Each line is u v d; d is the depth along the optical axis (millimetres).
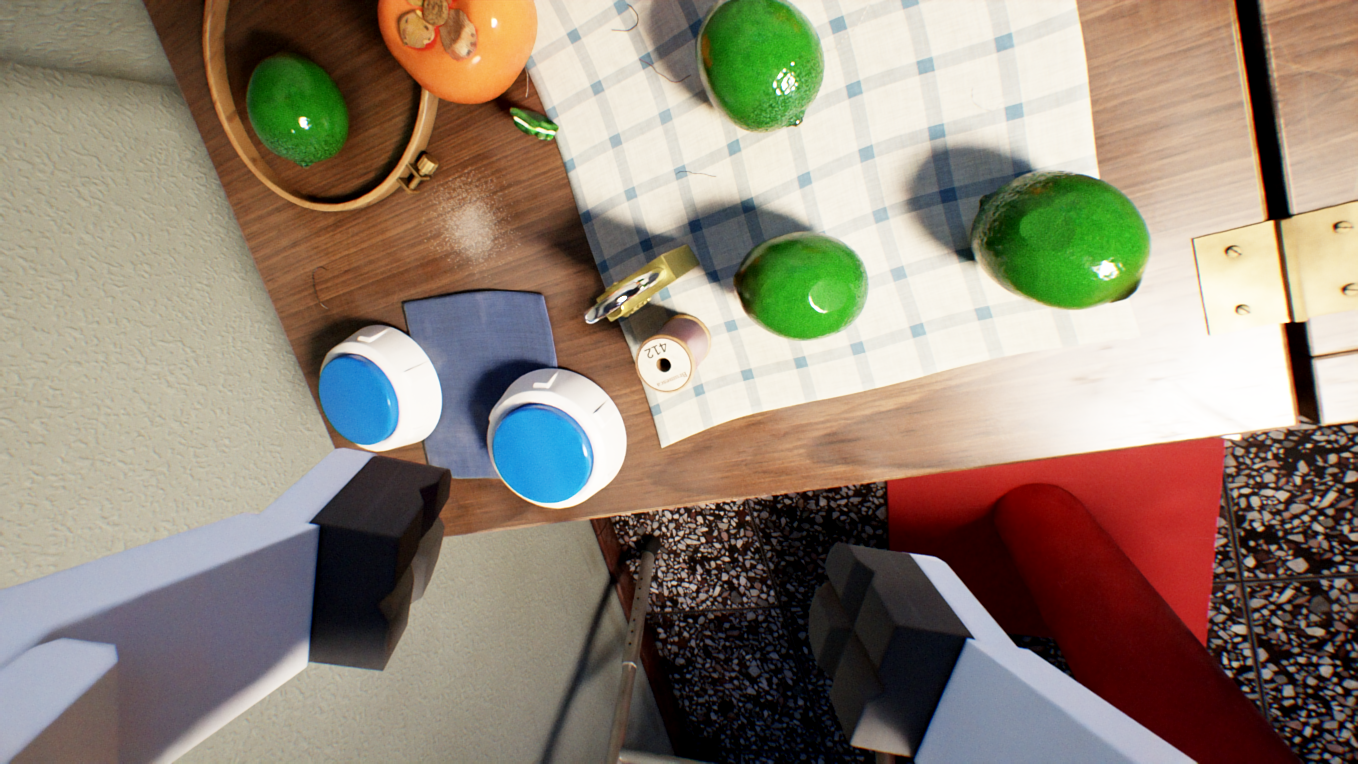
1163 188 225
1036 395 258
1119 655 632
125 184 552
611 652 1155
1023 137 235
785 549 1156
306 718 581
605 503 349
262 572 50
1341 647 890
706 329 295
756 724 1288
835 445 293
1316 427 832
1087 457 927
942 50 236
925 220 253
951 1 231
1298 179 211
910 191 252
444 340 354
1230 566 911
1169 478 897
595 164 296
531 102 300
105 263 520
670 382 263
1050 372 253
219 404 580
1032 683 54
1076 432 256
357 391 342
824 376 285
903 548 1063
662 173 286
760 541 1169
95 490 473
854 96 251
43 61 506
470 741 767
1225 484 886
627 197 295
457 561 828
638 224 297
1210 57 211
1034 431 262
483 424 362
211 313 596
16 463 434
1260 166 222
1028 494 939
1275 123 210
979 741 57
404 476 65
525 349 338
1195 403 239
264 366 634
